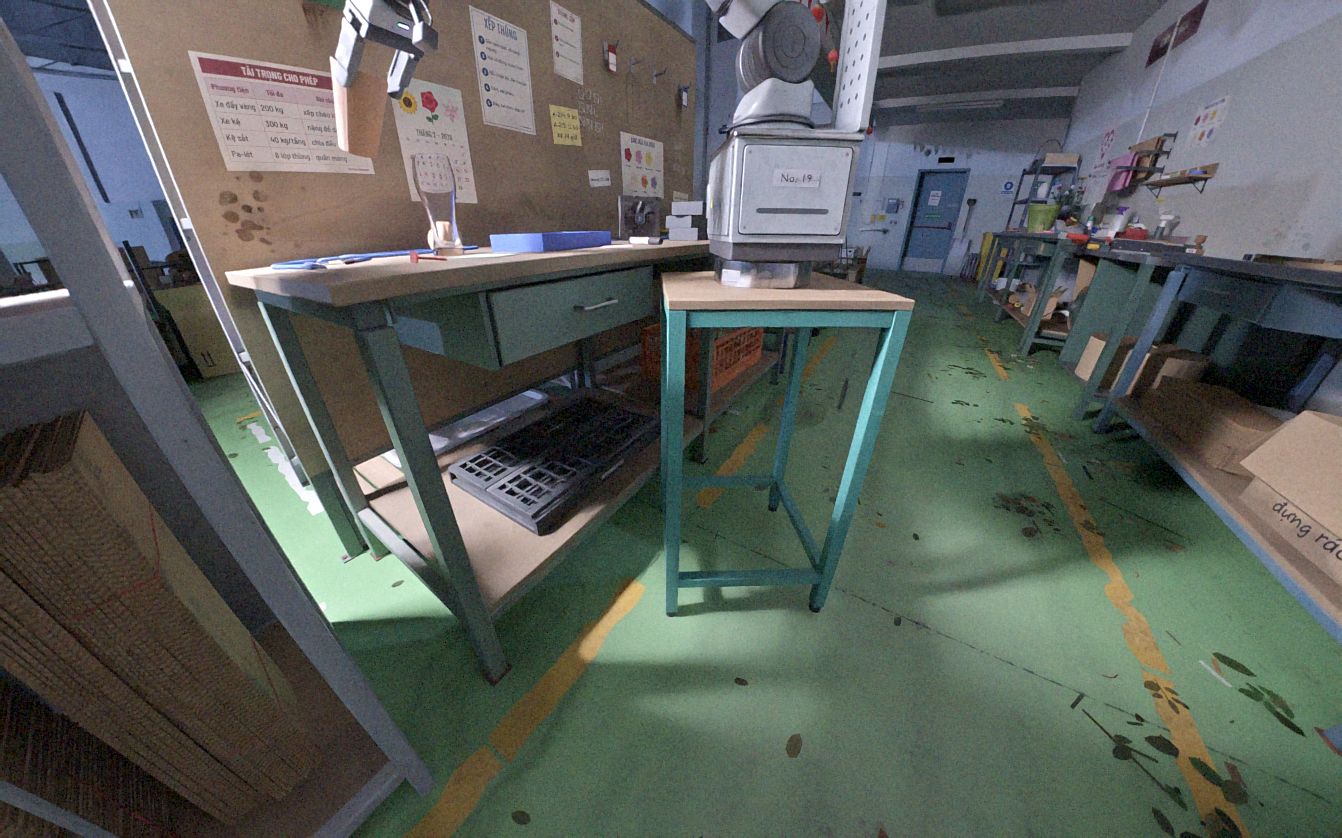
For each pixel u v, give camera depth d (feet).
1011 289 15.389
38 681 1.022
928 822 1.869
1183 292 4.180
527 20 3.657
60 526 0.982
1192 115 7.263
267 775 1.632
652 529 3.938
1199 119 6.997
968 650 2.700
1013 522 3.890
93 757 1.377
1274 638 2.542
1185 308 5.826
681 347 1.998
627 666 2.693
